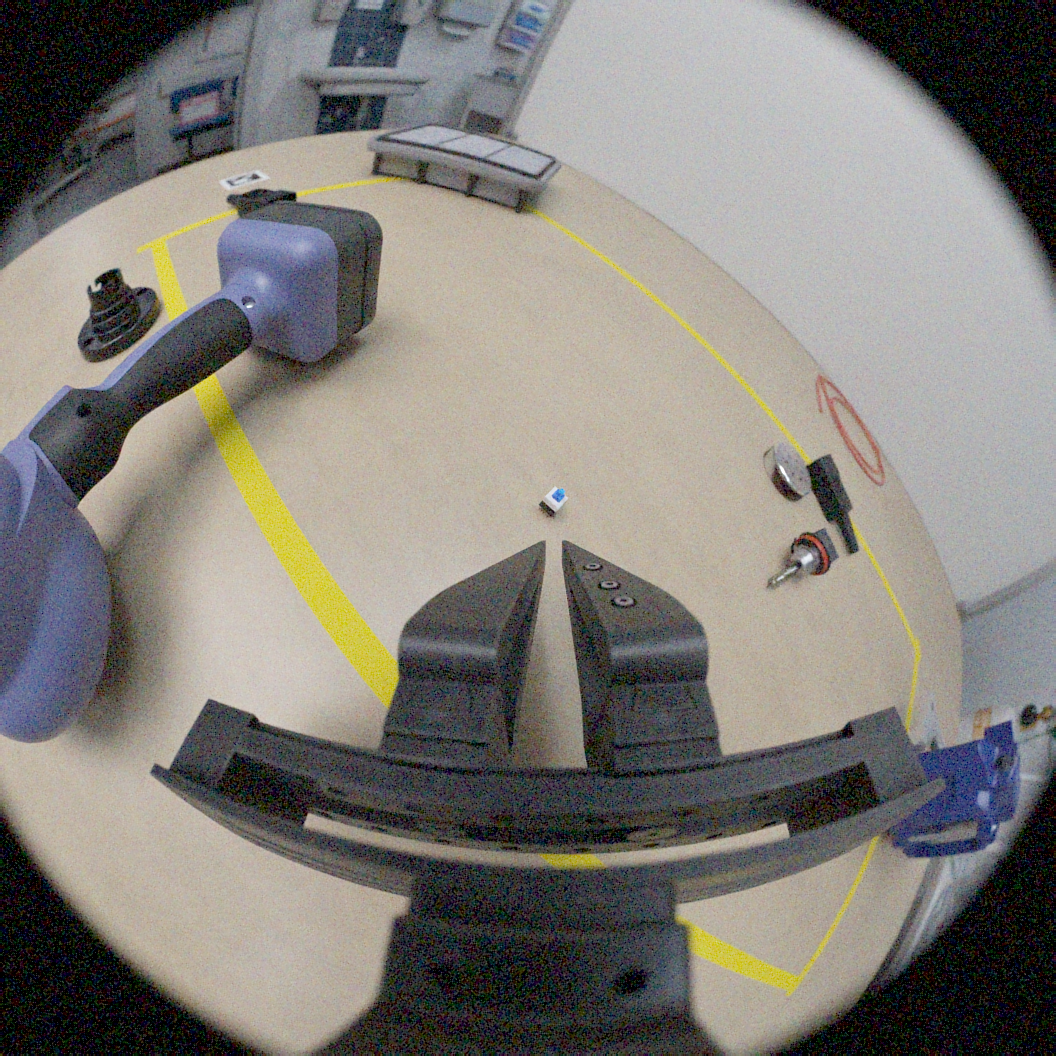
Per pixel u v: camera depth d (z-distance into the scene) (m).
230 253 0.114
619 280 0.327
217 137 1.520
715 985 0.088
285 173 0.272
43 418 0.059
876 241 0.297
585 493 0.196
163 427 0.136
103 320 0.122
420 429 0.181
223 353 0.113
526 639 0.113
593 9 0.255
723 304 0.411
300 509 0.146
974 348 0.251
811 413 0.367
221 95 1.126
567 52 0.360
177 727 0.094
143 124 0.836
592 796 0.052
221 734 0.058
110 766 0.073
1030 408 0.195
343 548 0.146
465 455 0.183
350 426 0.169
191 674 0.105
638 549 0.192
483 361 0.214
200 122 1.118
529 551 0.128
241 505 0.138
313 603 0.133
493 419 0.197
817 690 0.195
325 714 0.118
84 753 0.068
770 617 0.205
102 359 0.130
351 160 0.319
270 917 0.072
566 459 0.201
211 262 0.186
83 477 0.072
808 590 0.230
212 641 0.113
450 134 0.330
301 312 0.133
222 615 0.118
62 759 0.060
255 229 0.112
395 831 0.068
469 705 0.067
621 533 0.193
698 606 0.190
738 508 0.235
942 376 0.320
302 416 0.163
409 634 0.073
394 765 0.057
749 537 0.227
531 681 0.148
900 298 0.318
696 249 0.509
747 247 0.456
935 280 0.254
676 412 0.255
